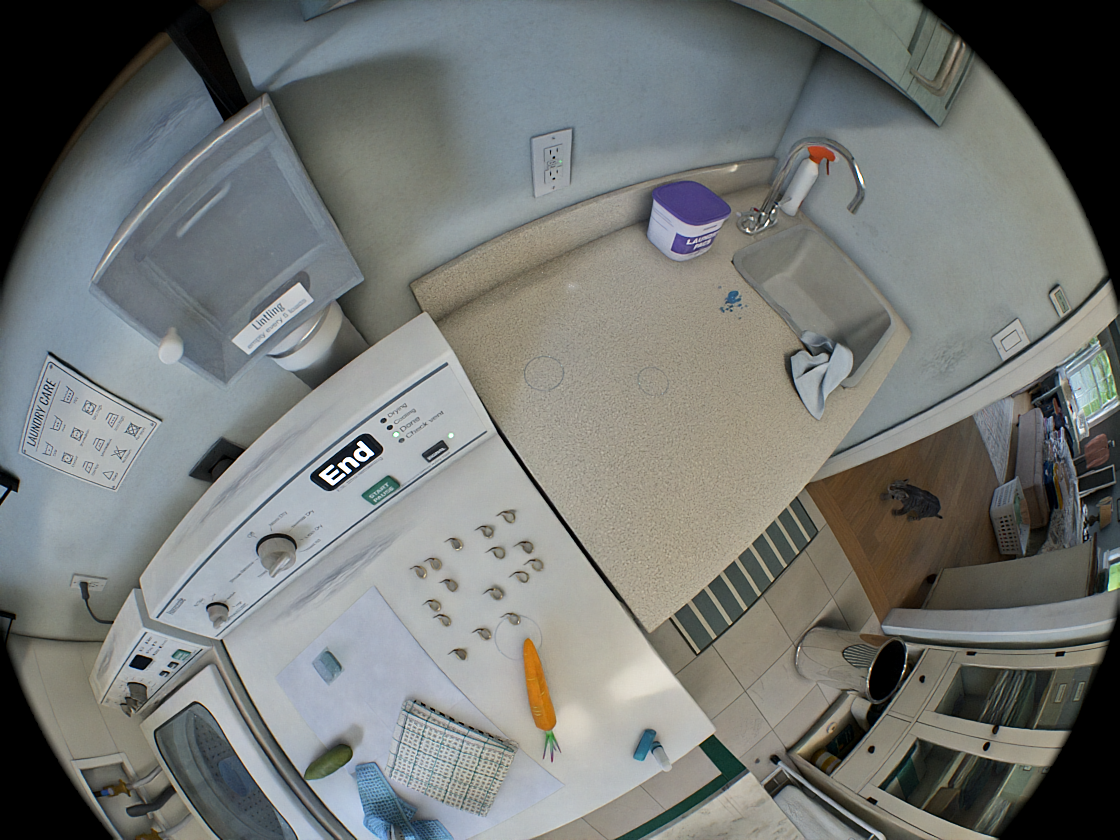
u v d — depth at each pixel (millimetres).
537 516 507
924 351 617
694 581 483
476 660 453
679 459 530
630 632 465
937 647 810
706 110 442
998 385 401
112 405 213
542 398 554
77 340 116
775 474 524
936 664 746
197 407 362
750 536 499
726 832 343
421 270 494
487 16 174
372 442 403
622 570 488
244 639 437
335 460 384
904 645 789
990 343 388
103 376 181
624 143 464
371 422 384
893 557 1342
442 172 362
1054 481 792
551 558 492
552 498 514
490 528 498
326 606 465
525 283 614
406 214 389
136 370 230
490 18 178
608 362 571
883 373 585
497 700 437
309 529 424
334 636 452
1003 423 1592
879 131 341
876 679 866
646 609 473
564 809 383
